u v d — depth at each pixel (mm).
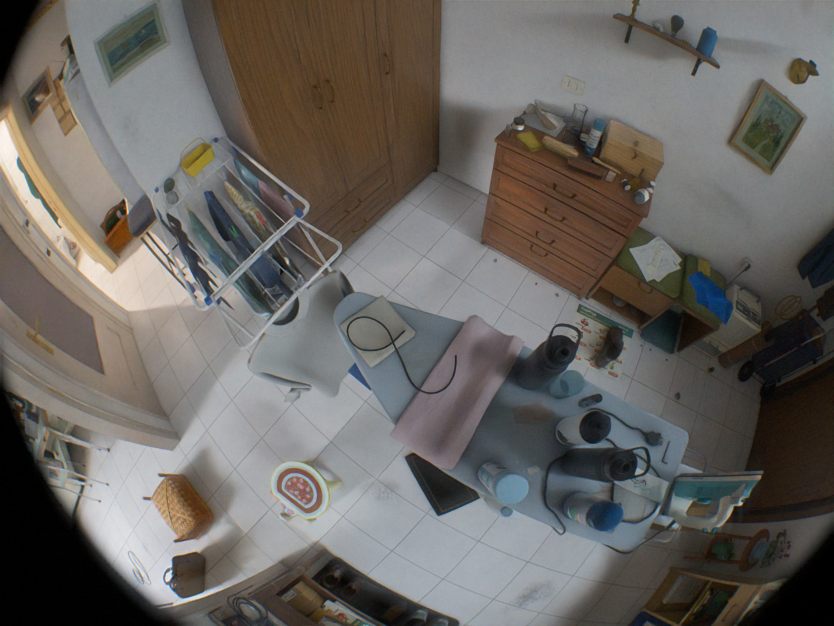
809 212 796
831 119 487
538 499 496
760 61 655
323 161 1363
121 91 613
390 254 1951
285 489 861
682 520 352
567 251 1566
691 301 1289
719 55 787
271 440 1175
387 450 1239
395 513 1028
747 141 917
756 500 617
